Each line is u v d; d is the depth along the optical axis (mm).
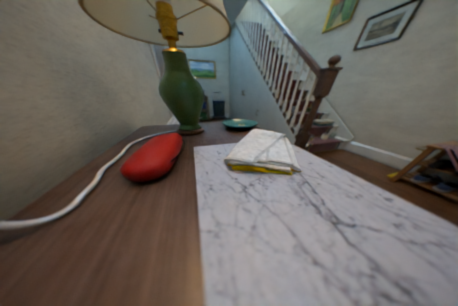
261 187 157
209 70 3301
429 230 109
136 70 579
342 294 74
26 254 92
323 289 75
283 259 89
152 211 126
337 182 167
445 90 1063
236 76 3052
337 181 169
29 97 176
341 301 71
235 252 93
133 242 100
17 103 162
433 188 1007
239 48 2618
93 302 71
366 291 75
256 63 2120
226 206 130
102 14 234
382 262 88
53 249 95
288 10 2378
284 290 75
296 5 2209
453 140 1068
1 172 139
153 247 97
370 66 1466
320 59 1985
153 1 277
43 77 197
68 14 266
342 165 1457
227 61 3288
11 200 143
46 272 83
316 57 2039
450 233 106
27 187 157
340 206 131
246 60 2420
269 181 168
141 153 177
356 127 1697
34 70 187
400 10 1201
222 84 3582
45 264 87
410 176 1167
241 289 75
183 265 87
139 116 520
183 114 320
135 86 536
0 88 150
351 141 1774
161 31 245
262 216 120
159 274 82
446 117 1080
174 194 147
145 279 80
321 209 128
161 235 105
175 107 304
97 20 226
